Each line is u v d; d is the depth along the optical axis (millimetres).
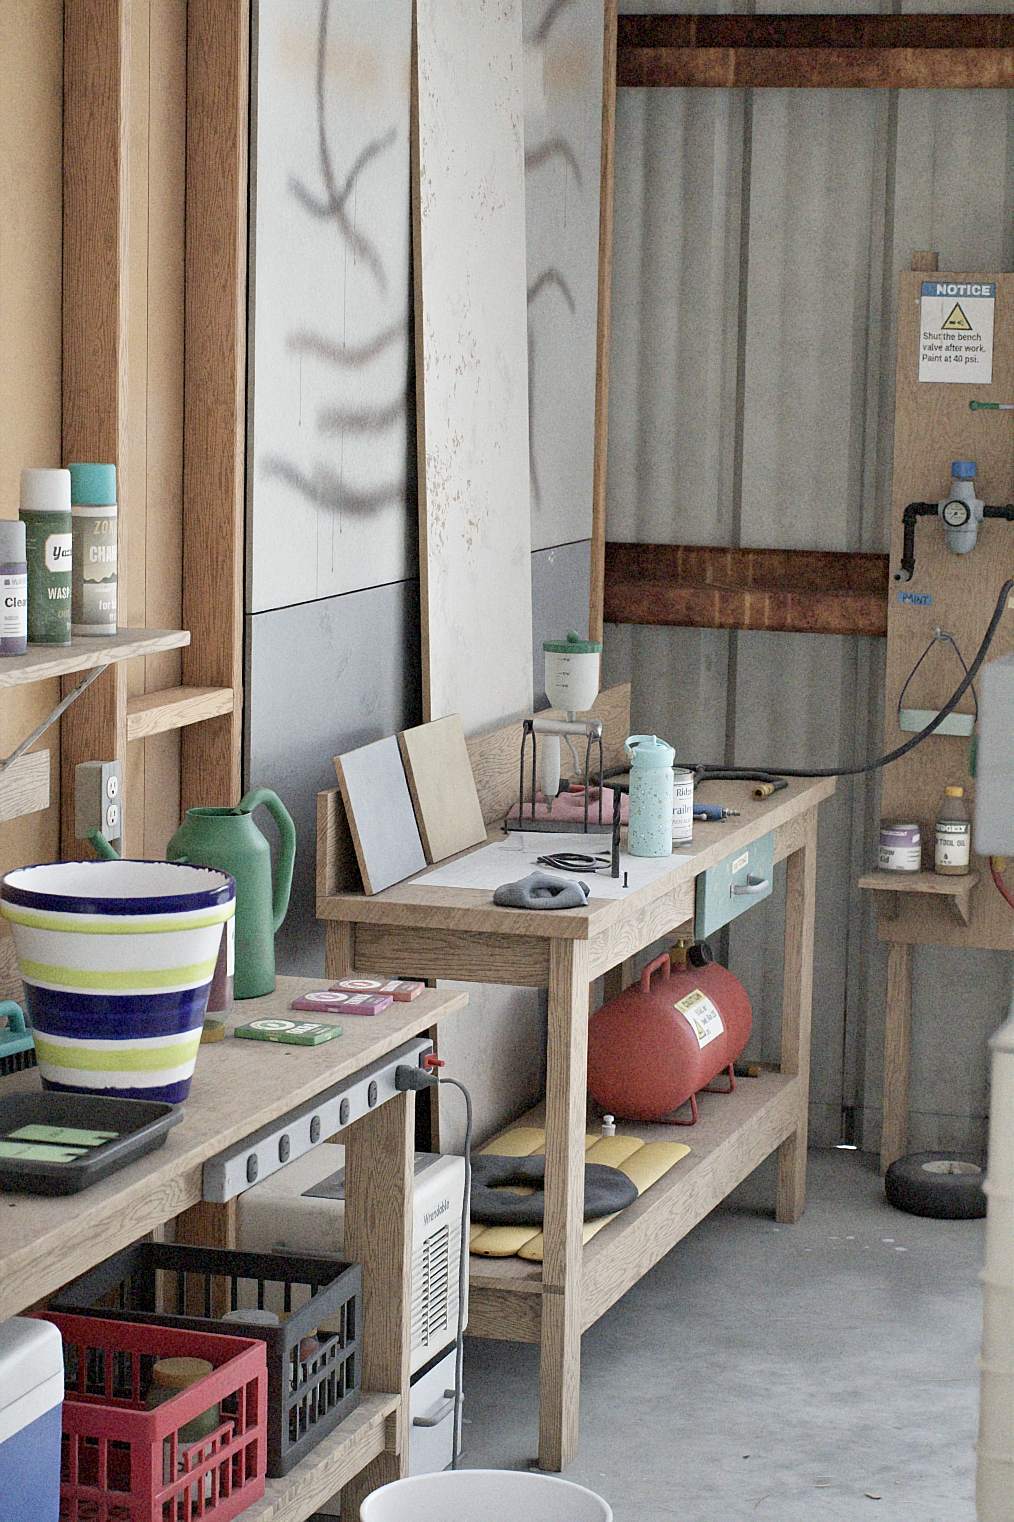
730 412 7513
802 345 7417
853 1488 5479
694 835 6184
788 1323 6341
